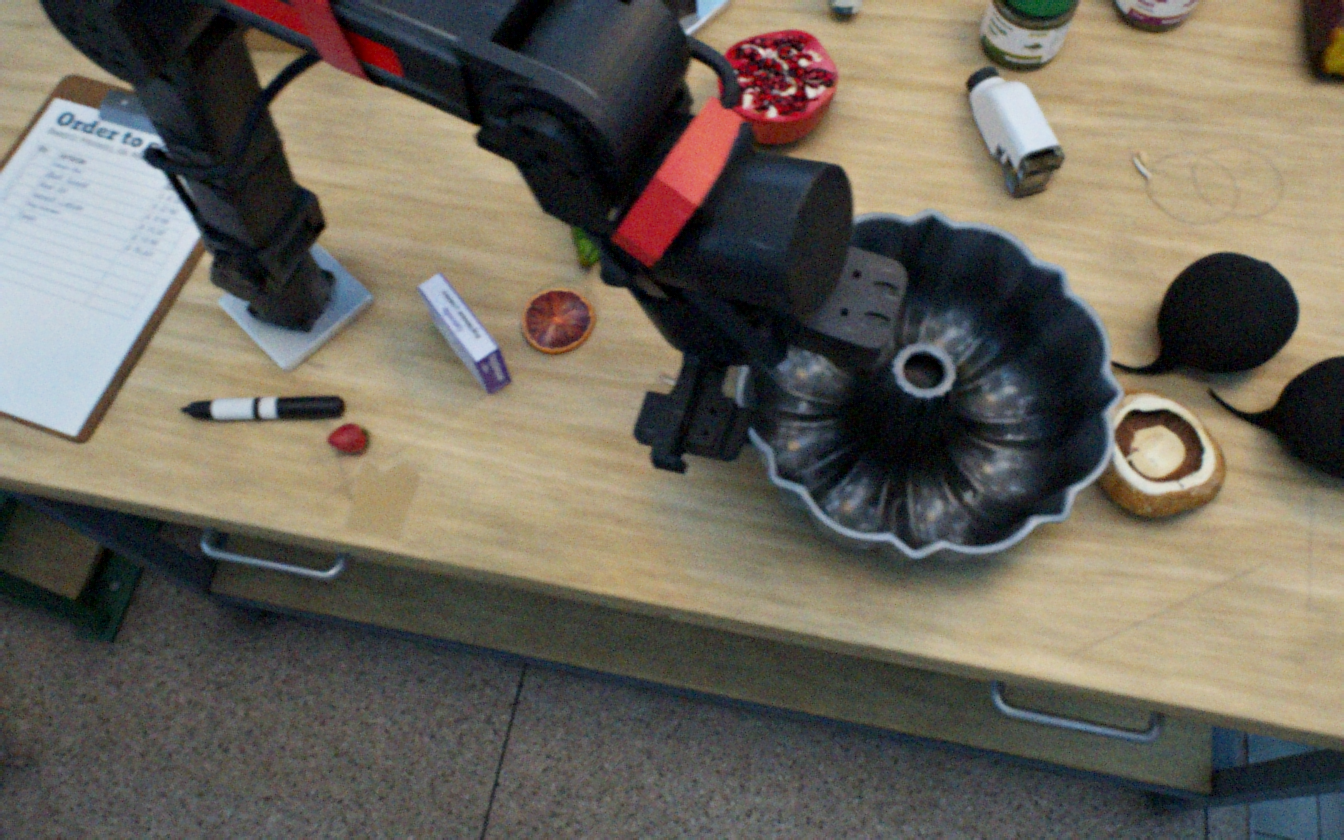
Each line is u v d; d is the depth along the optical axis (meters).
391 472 0.793
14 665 1.611
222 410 0.803
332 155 0.919
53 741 1.562
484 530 0.771
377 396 0.820
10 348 0.846
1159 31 0.939
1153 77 0.918
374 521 0.777
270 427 0.813
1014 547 0.750
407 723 1.552
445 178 0.904
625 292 0.850
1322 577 0.732
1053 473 0.741
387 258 0.873
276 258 0.713
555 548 0.763
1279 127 0.891
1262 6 0.947
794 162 0.409
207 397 0.826
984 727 1.327
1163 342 0.782
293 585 1.440
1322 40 0.881
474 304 0.851
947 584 0.741
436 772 1.522
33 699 1.589
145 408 0.824
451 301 0.780
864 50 0.944
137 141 0.929
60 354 0.842
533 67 0.371
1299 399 0.727
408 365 0.830
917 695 1.346
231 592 1.439
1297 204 0.859
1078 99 0.912
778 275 0.401
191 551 1.676
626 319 0.840
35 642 1.625
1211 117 0.898
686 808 1.488
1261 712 0.697
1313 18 0.902
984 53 0.937
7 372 0.837
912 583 0.742
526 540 0.767
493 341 0.765
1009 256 0.753
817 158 0.897
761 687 1.358
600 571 0.755
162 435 0.814
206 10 0.502
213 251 0.736
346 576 1.442
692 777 1.505
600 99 0.373
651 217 0.403
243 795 1.519
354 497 0.785
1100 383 0.703
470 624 1.408
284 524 0.779
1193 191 0.868
